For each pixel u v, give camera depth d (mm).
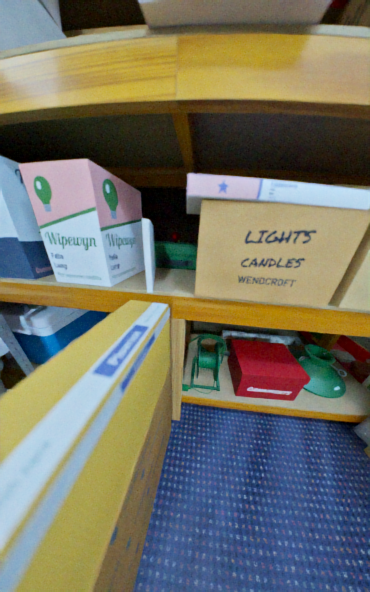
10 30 266
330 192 308
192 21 223
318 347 913
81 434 147
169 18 220
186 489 580
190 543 465
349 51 222
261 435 763
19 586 92
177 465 645
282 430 787
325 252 356
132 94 276
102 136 529
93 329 302
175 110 300
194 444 717
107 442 193
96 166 359
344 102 251
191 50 242
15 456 123
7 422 146
